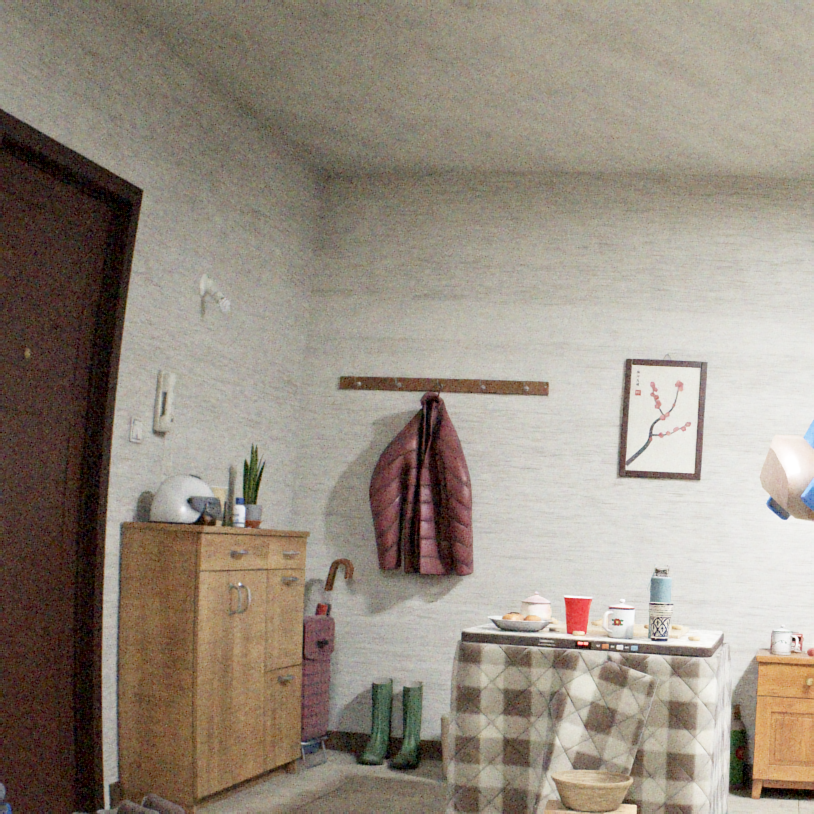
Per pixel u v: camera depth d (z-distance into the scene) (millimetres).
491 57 4303
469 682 4035
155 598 4059
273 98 4641
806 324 5765
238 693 4420
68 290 3653
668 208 5778
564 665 4015
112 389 3913
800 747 5348
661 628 4094
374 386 5764
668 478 5761
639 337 5771
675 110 4881
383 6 3788
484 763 4043
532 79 4541
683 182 5779
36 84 3122
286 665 4912
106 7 3439
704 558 5754
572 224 5781
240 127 4723
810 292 5767
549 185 5785
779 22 3947
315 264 5791
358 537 5770
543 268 5780
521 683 4041
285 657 4899
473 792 4037
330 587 5653
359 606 5766
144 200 3990
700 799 4026
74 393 3774
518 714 4053
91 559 3873
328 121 4978
